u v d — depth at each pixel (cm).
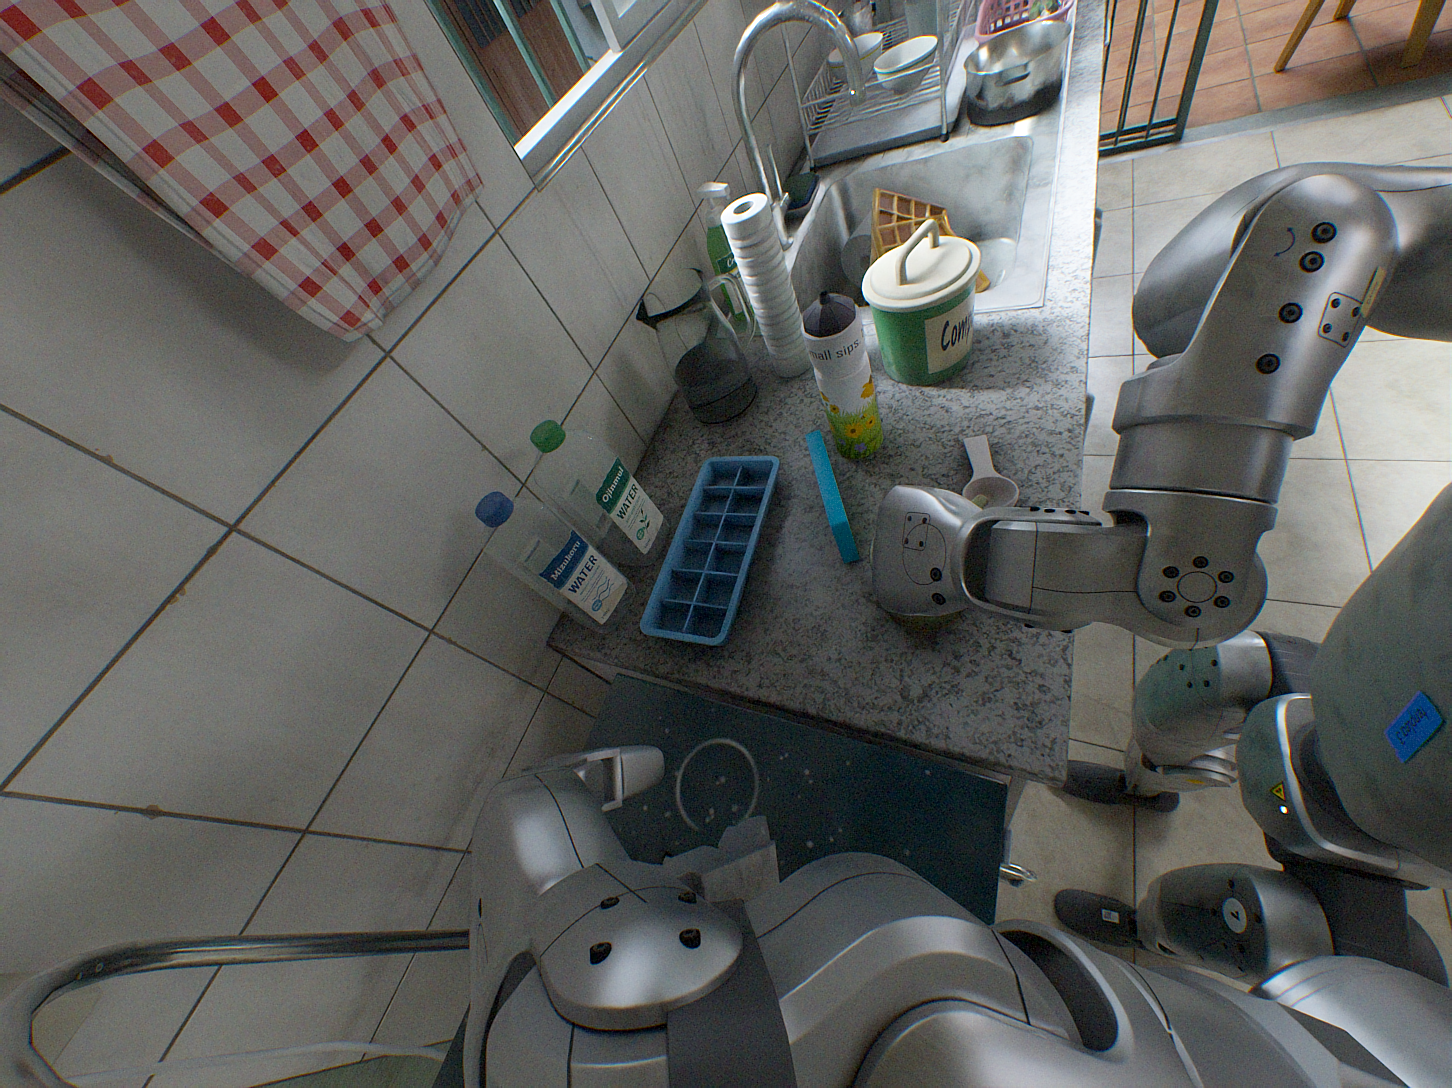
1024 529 24.6
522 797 17.0
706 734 47.5
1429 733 27.5
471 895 17.4
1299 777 43.2
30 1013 16.0
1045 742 44.8
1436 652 26.2
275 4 35.2
